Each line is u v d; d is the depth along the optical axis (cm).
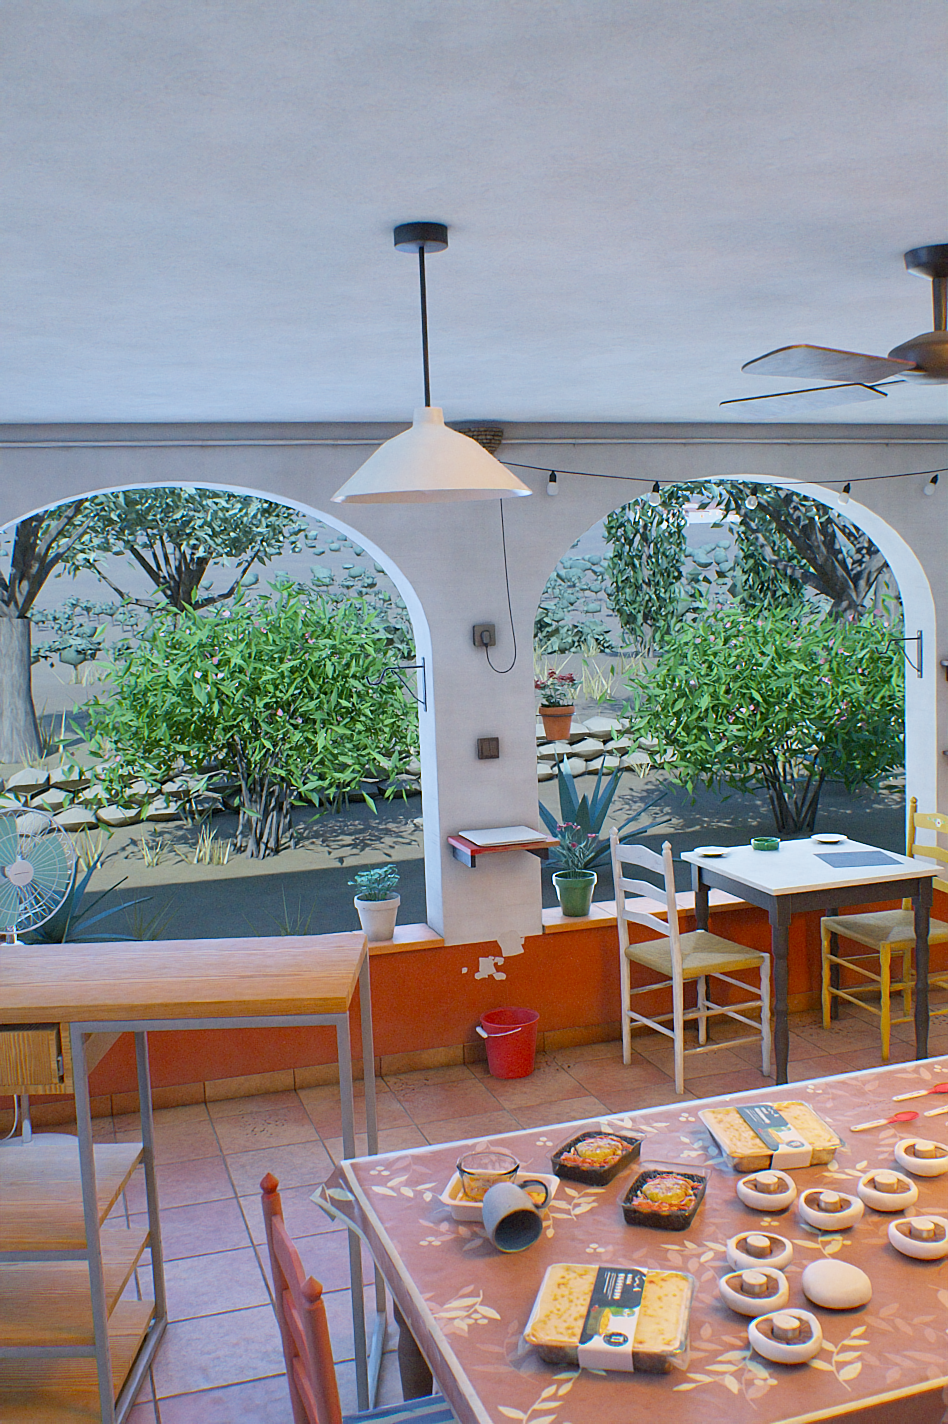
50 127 164.8
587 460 505.2
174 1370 311.4
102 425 449.9
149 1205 327.2
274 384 381.6
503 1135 256.3
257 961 301.5
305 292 264.6
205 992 279.3
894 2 137.0
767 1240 203.5
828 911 537.4
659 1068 496.0
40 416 426.7
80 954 312.6
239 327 297.0
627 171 193.0
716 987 540.7
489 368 368.2
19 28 135.2
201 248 227.1
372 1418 212.6
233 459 464.4
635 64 152.2
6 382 357.2
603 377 392.4
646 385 412.0
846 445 539.5
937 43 148.2
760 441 525.4
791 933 549.6
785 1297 190.0
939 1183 229.7
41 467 444.9
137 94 155.2
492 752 499.0
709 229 227.4
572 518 505.2
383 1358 313.9
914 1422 171.7
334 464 475.5
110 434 450.9
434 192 200.1
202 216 207.7
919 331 332.5
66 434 446.5
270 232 218.8
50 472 445.9
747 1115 252.3
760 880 469.3
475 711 499.3
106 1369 281.0
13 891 412.7
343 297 270.6
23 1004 275.1
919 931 480.6
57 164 179.2
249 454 465.9
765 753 898.1
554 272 255.6
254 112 163.0
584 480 505.5
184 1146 440.6
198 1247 371.3
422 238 216.5
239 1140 444.1
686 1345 184.1
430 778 504.8
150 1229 327.8
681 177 196.8
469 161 185.8
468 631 496.0
